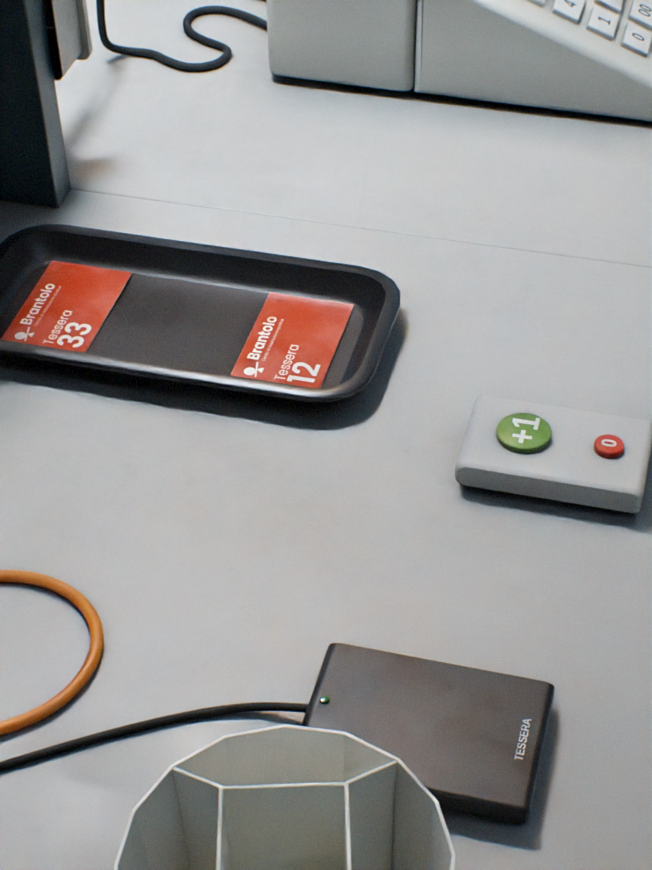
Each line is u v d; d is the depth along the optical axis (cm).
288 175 112.5
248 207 109.7
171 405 94.8
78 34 107.0
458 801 72.6
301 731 64.2
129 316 100.5
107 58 124.8
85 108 119.5
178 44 126.3
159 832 63.6
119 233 104.3
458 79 117.3
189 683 79.5
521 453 88.1
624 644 80.9
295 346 97.8
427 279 103.4
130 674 80.0
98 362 94.7
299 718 77.8
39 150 106.9
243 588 84.1
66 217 109.2
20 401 95.3
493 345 98.4
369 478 90.0
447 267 104.3
